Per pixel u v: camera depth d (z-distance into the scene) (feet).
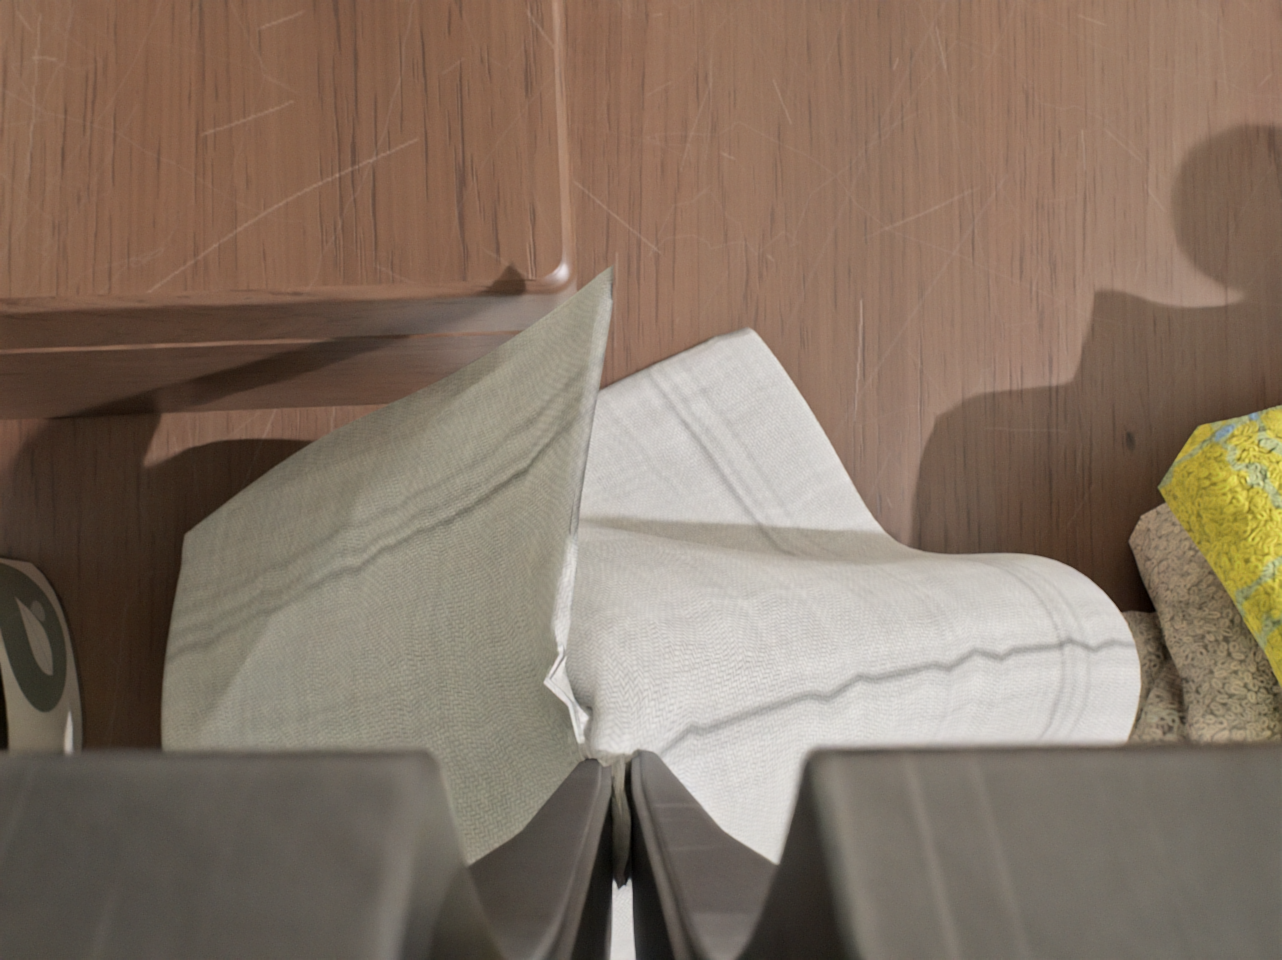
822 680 0.589
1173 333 0.941
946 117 0.955
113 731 0.875
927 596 0.678
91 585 0.887
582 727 0.474
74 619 0.883
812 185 0.944
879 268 0.938
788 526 0.887
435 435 0.655
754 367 0.917
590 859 0.342
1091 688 0.746
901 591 0.672
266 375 0.794
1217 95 0.966
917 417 0.926
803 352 0.928
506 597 0.536
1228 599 0.810
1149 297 0.944
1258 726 0.771
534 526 0.531
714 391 0.913
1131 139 0.959
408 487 0.650
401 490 0.654
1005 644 0.691
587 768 0.451
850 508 0.908
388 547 0.638
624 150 0.941
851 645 0.611
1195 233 0.952
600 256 0.931
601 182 0.938
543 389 0.581
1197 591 0.821
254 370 0.778
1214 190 0.956
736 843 0.351
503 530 0.558
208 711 0.719
